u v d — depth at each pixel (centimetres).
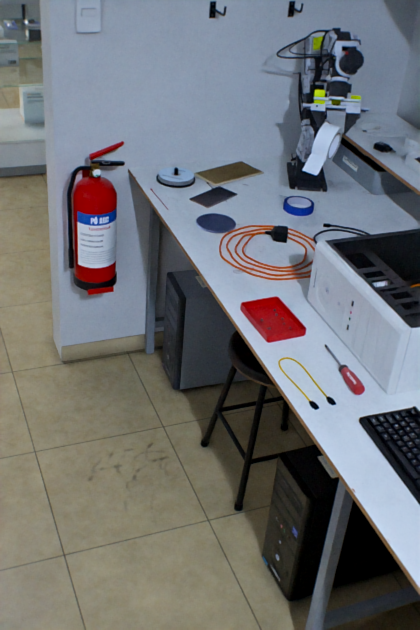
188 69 264.3
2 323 328.0
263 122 285.3
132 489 257.4
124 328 312.8
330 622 204.8
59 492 253.9
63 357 308.8
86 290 278.6
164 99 267.0
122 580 228.0
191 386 300.7
